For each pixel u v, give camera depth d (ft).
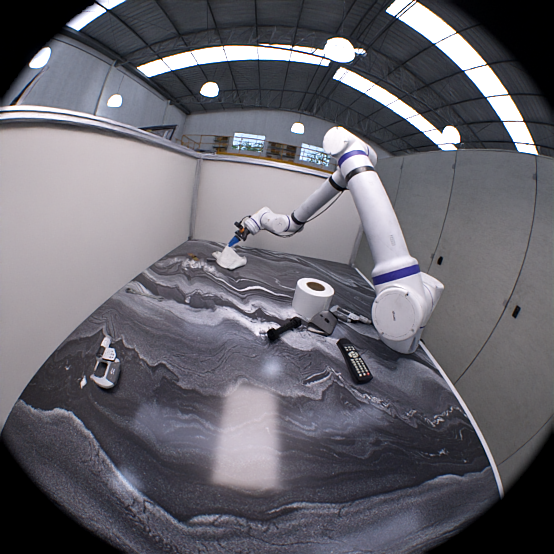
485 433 1.219
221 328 2.017
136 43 7.771
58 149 0.706
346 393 1.456
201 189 4.276
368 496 0.562
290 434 1.068
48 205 0.815
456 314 3.256
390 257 1.648
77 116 0.695
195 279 2.874
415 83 13.706
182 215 3.941
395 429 1.068
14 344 0.445
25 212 0.570
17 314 0.540
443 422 1.012
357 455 0.896
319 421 1.187
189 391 1.243
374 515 0.398
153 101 22.604
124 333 1.549
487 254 2.525
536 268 1.203
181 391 1.220
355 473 0.758
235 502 0.546
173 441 0.833
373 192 1.740
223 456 0.837
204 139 40.493
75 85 6.108
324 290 2.522
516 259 1.729
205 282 2.853
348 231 4.700
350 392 1.467
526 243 1.455
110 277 1.937
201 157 3.889
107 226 1.737
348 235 4.740
